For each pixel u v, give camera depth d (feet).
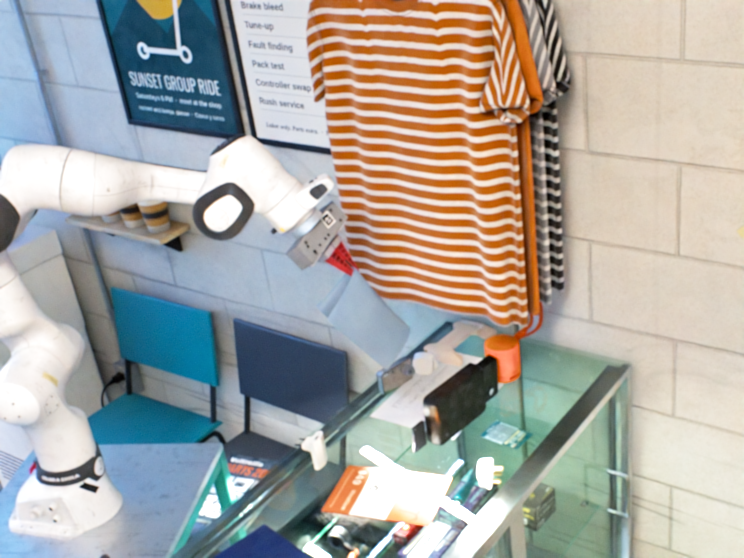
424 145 6.297
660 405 7.486
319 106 7.897
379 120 6.431
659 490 7.894
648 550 8.274
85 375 11.205
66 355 6.208
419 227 6.669
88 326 11.452
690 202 6.553
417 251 6.798
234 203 5.505
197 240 9.594
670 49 6.134
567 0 6.350
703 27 5.959
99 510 6.566
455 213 6.463
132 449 7.292
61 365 6.134
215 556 5.923
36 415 5.907
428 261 6.775
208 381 10.015
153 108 8.996
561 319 7.612
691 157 6.398
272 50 7.886
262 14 7.765
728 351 6.937
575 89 6.619
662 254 6.856
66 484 6.393
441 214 6.501
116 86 9.164
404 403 7.144
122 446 7.336
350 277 5.912
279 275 9.177
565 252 7.294
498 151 6.116
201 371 10.022
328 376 9.004
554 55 6.132
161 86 8.798
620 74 6.393
